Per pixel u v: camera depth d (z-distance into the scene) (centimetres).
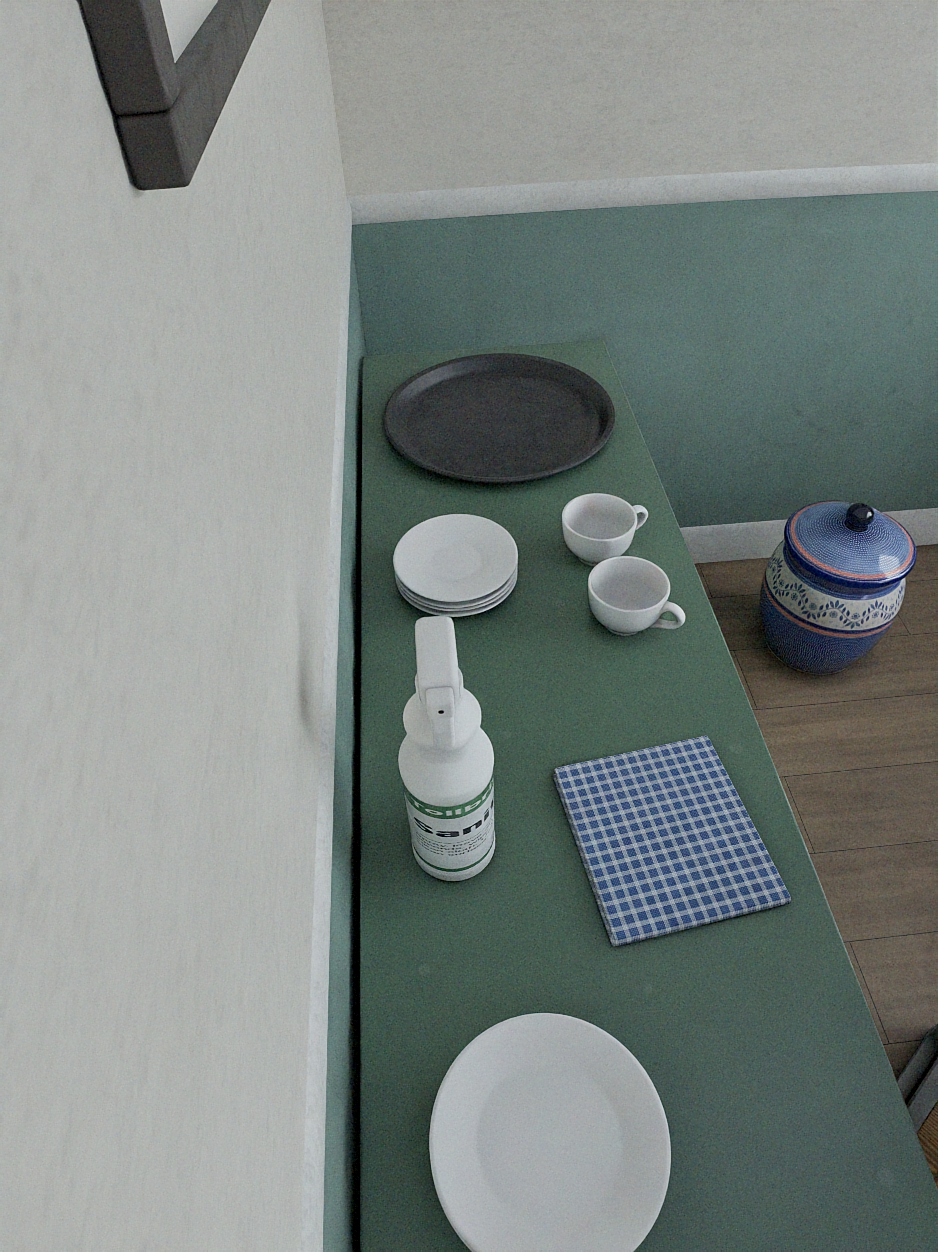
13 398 20.5
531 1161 57.5
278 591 53.6
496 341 169.8
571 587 101.6
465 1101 59.9
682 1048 65.4
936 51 136.4
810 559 171.9
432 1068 65.1
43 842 20.2
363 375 137.7
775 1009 67.1
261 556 49.2
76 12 26.3
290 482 61.8
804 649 184.2
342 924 69.0
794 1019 66.5
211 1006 32.2
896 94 141.0
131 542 28.0
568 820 79.4
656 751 83.5
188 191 38.9
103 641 24.9
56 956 20.3
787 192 151.7
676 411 185.6
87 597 24.0
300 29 92.8
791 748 179.2
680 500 204.6
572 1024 62.6
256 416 51.1
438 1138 57.9
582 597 100.3
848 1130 60.9
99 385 26.2
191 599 34.4
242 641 42.7
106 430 26.5
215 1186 30.5
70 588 23.0
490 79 135.1
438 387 133.7
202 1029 30.8
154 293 32.6
